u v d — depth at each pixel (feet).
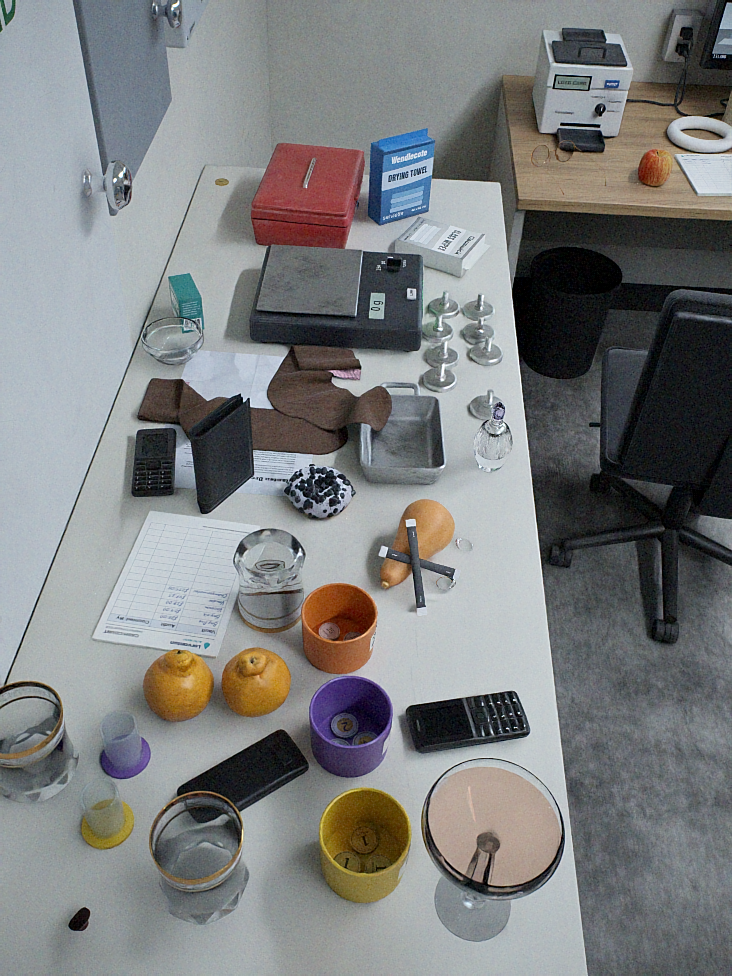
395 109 9.095
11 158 1.847
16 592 2.004
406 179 5.543
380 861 2.859
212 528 3.826
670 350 5.432
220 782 2.995
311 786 3.051
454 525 3.713
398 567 3.598
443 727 3.176
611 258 10.080
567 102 7.702
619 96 7.652
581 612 7.397
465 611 3.588
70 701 3.242
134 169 3.428
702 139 7.713
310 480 3.921
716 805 6.283
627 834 6.111
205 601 3.556
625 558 7.825
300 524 3.879
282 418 4.340
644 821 6.179
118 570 3.666
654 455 6.061
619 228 9.722
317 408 4.391
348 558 3.756
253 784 2.994
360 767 3.031
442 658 3.429
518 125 8.026
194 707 3.103
